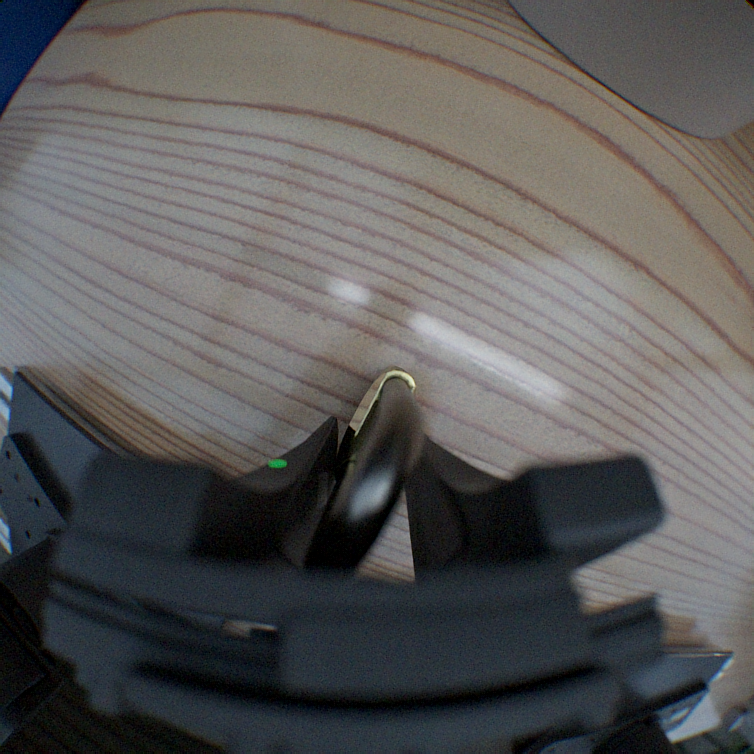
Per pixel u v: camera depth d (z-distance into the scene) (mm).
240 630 191
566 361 171
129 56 165
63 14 208
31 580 100
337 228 171
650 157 157
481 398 174
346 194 170
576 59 148
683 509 173
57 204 176
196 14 161
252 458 181
